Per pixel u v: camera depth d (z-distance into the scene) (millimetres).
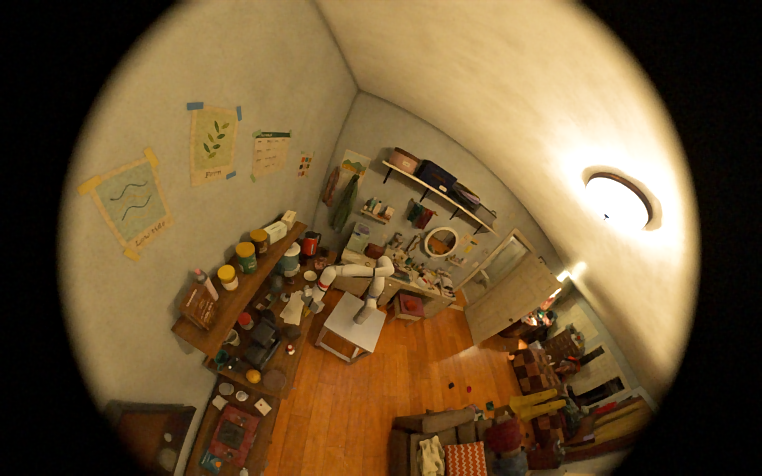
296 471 462
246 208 569
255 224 695
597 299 1210
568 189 493
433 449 652
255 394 564
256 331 561
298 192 1100
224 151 310
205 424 262
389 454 815
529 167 695
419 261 2300
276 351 684
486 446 562
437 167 1243
